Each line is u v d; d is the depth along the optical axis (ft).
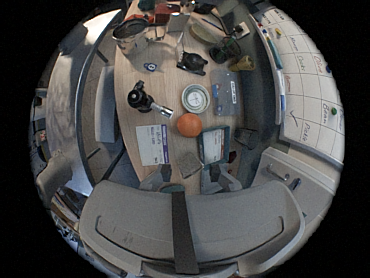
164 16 0.361
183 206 0.165
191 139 1.067
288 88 0.444
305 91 0.252
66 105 0.395
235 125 1.236
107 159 3.223
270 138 0.881
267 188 0.174
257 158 1.135
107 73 1.623
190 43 0.715
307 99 0.260
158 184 0.306
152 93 0.797
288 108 0.526
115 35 0.279
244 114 1.256
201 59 0.757
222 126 1.054
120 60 0.558
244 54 0.797
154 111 0.855
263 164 0.818
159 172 0.308
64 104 0.368
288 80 0.402
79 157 0.641
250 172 1.294
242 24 0.418
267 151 0.818
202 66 0.825
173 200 0.181
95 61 1.687
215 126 1.093
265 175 0.783
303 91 0.277
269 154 0.769
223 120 1.140
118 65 0.572
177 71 0.800
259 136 1.059
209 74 0.909
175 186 1.123
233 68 0.893
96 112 1.853
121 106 0.727
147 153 0.939
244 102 1.188
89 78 1.887
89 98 2.216
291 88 0.408
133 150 0.886
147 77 0.730
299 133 0.442
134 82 0.702
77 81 0.394
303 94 0.290
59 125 0.377
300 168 0.368
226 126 1.045
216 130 1.105
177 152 1.057
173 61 0.750
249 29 0.419
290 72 0.330
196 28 0.574
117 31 0.255
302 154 0.423
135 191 0.198
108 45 1.616
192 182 1.272
